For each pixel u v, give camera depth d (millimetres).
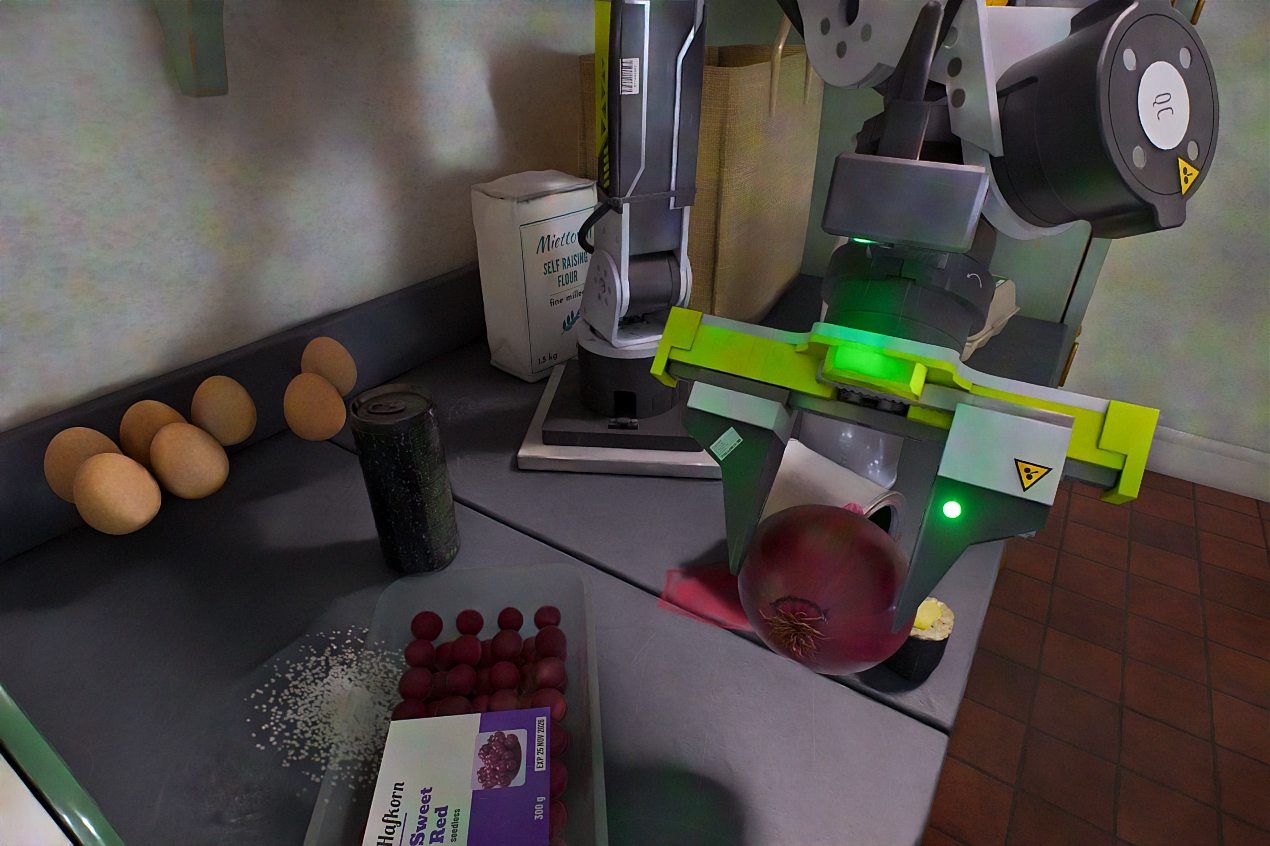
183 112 522
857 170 199
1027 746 1364
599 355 580
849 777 355
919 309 254
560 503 551
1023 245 878
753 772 357
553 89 848
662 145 493
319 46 593
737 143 646
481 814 275
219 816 335
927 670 401
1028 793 1281
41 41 443
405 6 650
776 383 284
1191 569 1805
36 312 481
